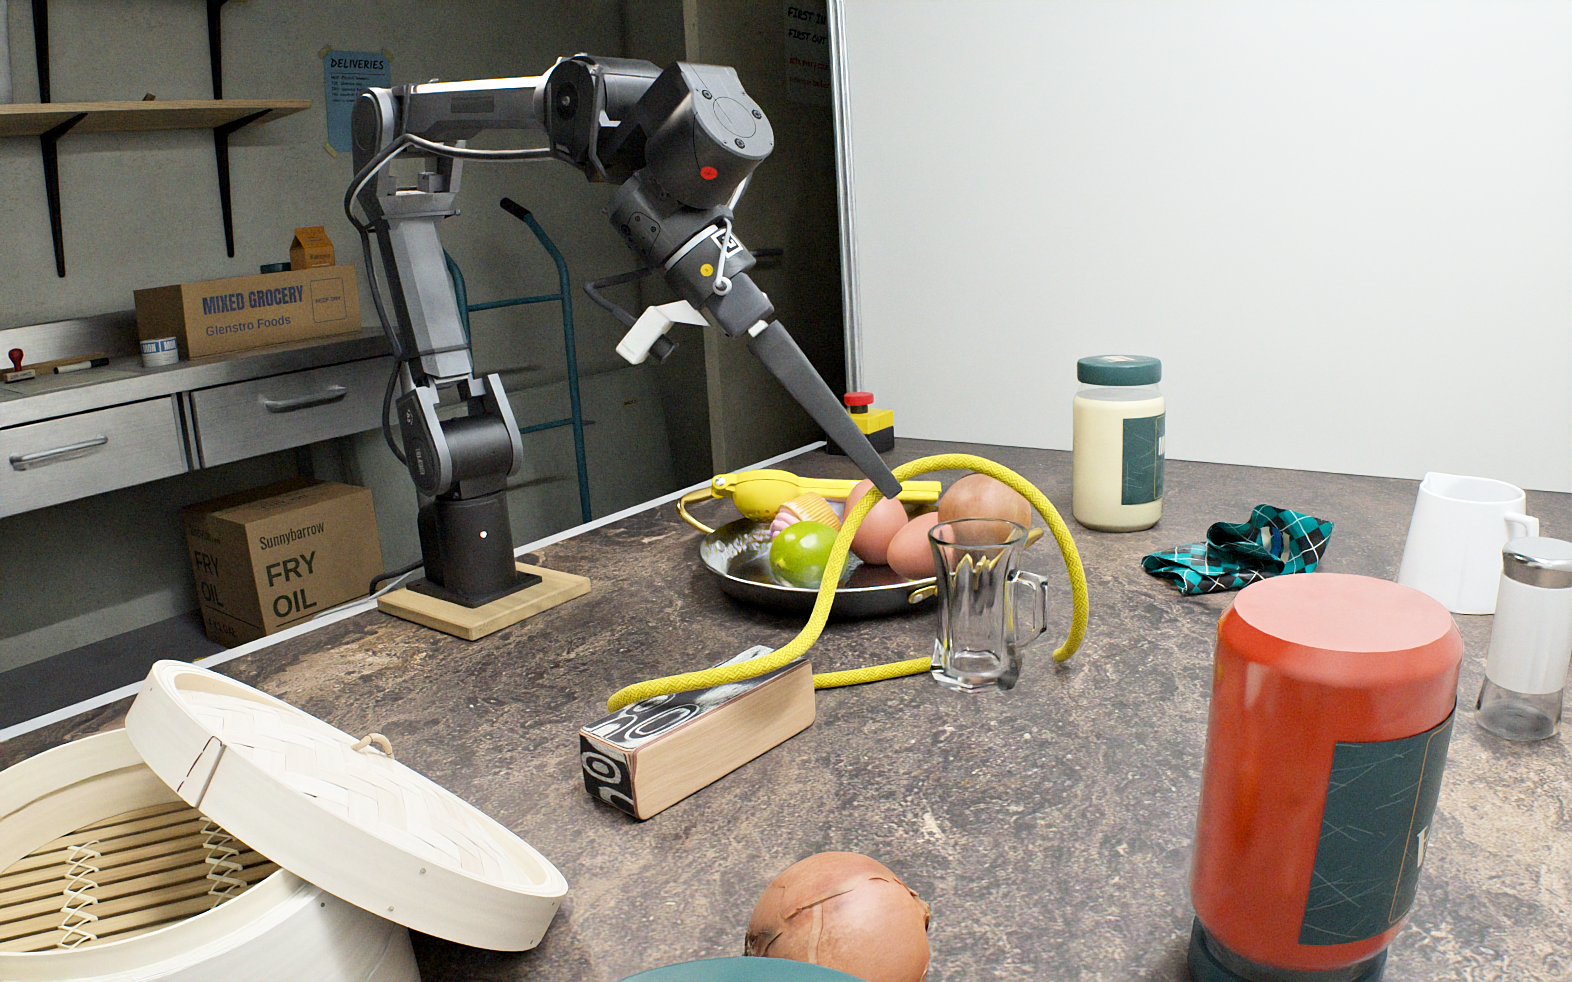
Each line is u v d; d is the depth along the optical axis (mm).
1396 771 306
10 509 1451
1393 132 1028
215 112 2094
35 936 330
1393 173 1039
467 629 805
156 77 2170
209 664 775
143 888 369
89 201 2080
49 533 2070
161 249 2246
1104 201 1249
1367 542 900
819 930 346
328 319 2079
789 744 620
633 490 3491
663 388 3690
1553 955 350
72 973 266
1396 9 992
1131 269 1249
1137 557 915
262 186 2450
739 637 793
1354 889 317
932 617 810
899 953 346
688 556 1002
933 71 1340
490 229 3084
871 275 1466
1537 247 962
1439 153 1004
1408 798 310
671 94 585
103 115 1881
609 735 545
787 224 2507
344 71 2599
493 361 3146
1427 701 303
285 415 1880
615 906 465
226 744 331
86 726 650
